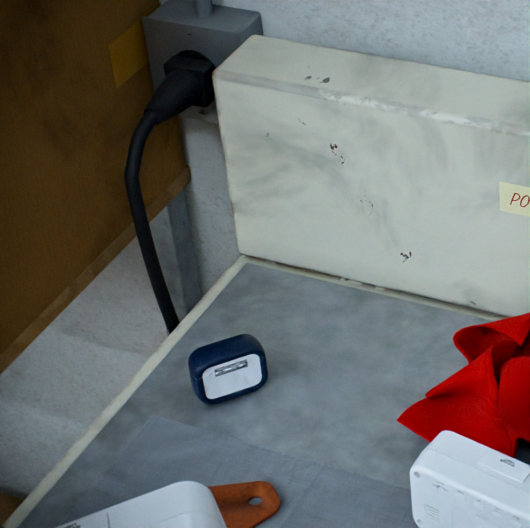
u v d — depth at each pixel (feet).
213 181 5.324
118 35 4.726
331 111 4.257
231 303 4.547
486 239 4.289
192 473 3.959
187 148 5.284
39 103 4.421
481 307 4.449
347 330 4.413
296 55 4.416
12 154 4.354
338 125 4.276
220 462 3.987
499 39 4.471
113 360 6.169
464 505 3.578
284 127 4.367
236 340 4.141
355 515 3.806
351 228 4.487
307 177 4.443
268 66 4.371
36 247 4.561
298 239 4.608
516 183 4.126
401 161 4.255
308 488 3.892
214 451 4.023
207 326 4.463
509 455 3.907
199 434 4.080
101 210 4.848
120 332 6.043
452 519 3.637
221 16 4.770
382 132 4.223
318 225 4.538
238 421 4.118
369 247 4.501
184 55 4.799
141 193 4.623
